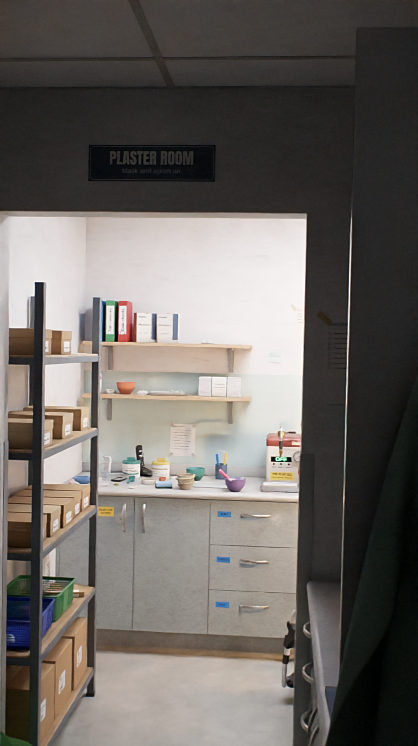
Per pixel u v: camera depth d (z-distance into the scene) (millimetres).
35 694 3105
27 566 3866
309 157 2793
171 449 5126
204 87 2798
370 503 1227
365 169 1211
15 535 3146
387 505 1165
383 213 1211
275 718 3848
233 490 4539
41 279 4218
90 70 2660
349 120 2777
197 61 2555
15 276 3814
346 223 2790
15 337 3118
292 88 2789
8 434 3136
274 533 4498
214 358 5091
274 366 5062
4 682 3057
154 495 4524
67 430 3543
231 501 4511
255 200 2813
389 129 1206
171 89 2823
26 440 3129
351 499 1230
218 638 4625
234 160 2814
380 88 1205
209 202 2826
